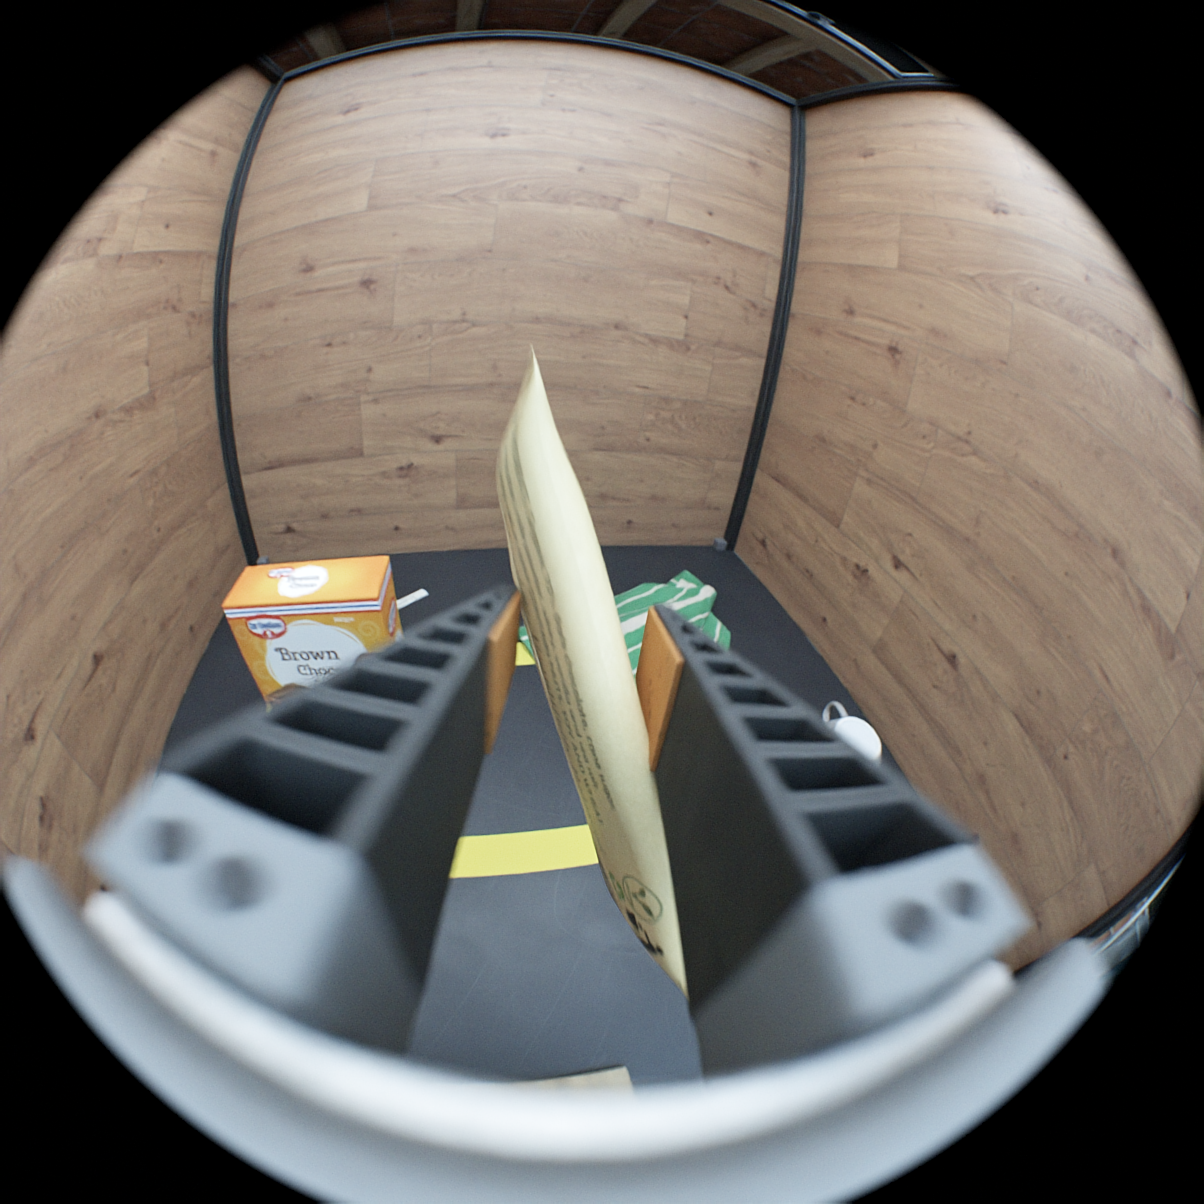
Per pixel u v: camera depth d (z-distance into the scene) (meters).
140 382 0.232
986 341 0.232
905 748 0.423
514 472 0.083
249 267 0.326
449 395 0.560
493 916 0.287
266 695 0.342
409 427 0.574
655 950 0.078
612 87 0.254
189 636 0.414
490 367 0.549
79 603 0.188
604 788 0.080
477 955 0.256
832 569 0.562
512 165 0.348
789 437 0.618
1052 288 0.103
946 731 0.361
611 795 0.078
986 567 0.309
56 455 0.121
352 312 0.441
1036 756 0.229
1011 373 0.216
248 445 0.504
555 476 0.079
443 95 0.222
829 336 0.475
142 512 0.296
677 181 0.394
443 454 0.614
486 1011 0.217
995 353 0.227
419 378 0.533
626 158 0.361
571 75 0.228
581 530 0.079
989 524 0.298
